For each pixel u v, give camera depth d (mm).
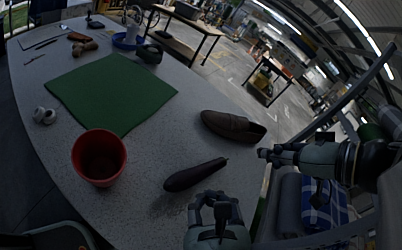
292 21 8015
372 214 118
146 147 383
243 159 527
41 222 532
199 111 570
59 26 478
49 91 306
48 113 279
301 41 8329
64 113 308
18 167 593
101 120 356
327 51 7702
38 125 247
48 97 298
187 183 333
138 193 306
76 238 498
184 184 327
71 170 252
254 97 3196
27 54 301
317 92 9956
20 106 227
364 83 307
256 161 554
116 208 262
